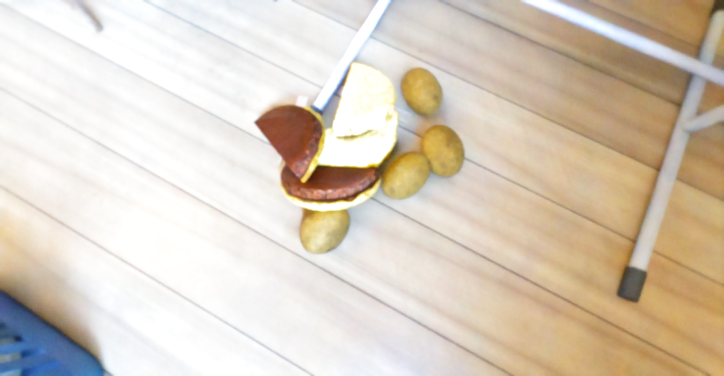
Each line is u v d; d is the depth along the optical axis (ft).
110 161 1.677
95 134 1.712
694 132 1.736
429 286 1.537
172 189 1.643
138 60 1.821
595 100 1.779
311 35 1.867
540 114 1.756
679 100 1.782
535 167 1.683
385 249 1.577
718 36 1.790
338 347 1.471
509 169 1.680
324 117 1.744
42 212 1.610
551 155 1.700
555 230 1.605
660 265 1.567
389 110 1.511
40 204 1.620
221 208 1.621
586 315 1.510
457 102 1.770
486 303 1.520
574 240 1.594
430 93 1.542
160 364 1.449
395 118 1.629
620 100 1.780
